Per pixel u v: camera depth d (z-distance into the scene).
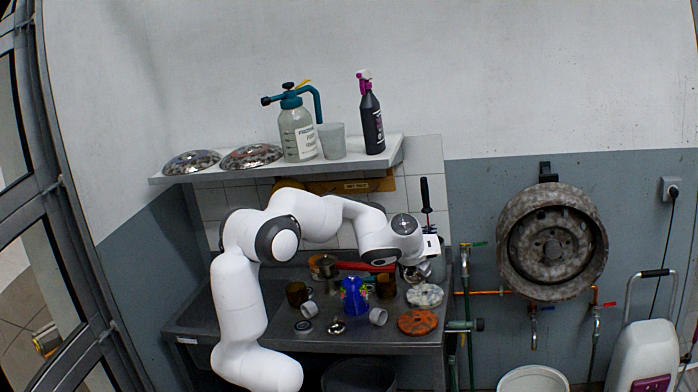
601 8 1.595
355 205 1.420
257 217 1.130
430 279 1.957
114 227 1.778
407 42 1.800
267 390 1.138
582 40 1.657
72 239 1.492
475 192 1.963
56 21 1.441
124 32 1.838
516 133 1.841
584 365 2.164
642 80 1.654
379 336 1.713
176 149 2.171
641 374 1.717
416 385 2.397
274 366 1.144
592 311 1.989
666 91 1.643
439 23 1.750
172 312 2.096
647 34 1.583
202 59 1.985
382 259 1.416
